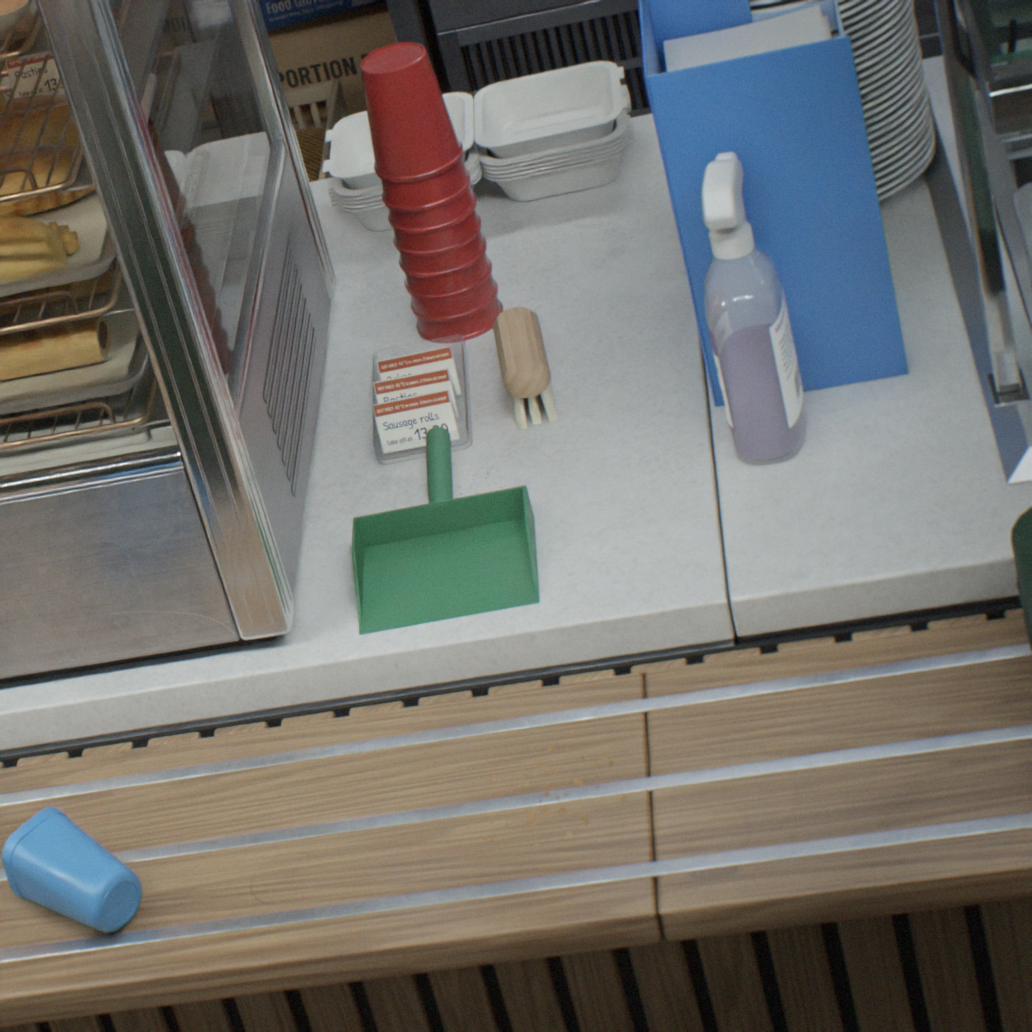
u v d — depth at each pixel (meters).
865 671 2.107
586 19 4.028
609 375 2.503
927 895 1.910
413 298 2.642
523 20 4.041
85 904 2.068
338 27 4.618
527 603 2.234
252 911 2.067
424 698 2.238
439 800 2.117
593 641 2.202
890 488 2.234
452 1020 2.398
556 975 2.374
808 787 2.014
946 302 2.452
